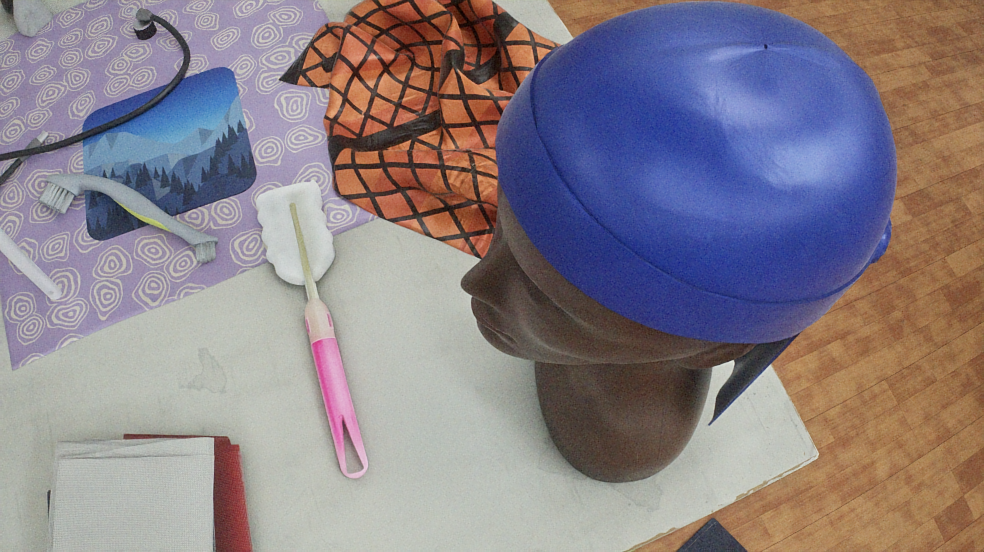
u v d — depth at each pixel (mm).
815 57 250
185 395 558
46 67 738
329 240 607
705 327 276
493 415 555
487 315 382
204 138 678
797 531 1264
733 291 261
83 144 678
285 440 543
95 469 472
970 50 1923
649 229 248
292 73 713
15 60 747
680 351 320
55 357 570
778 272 257
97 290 601
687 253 250
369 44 687
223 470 513
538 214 270
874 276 1526
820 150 240
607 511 520
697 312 268
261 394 560
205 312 593
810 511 1282
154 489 466
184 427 545
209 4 776
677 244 248
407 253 621
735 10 263
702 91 239
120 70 729
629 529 513
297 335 584
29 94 718
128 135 682
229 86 710
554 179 260
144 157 668
